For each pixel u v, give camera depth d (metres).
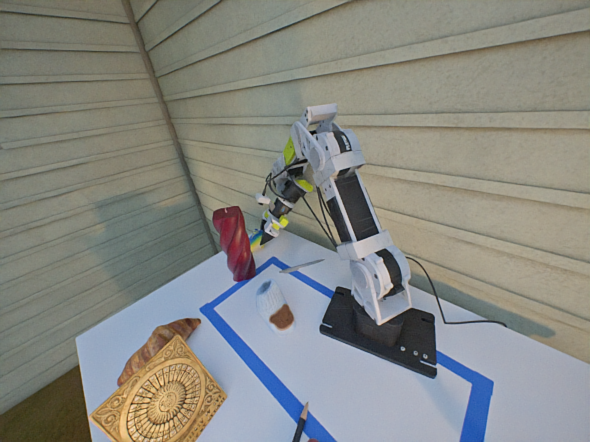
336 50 0.493
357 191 0.403
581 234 0.355
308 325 0.468
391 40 0.417
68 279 1.178
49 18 0.904
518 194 0.382
